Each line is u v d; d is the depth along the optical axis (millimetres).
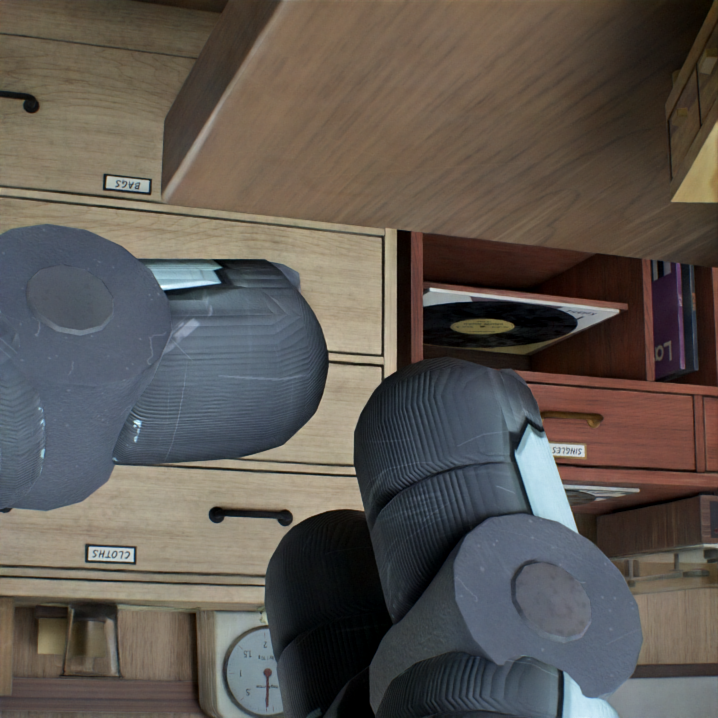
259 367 161
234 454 167
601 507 2268
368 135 393
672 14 315
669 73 348
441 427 144
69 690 2056
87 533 1668
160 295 157
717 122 293
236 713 1937
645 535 2168
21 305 148
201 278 164
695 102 314
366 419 152
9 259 151
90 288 153
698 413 2022
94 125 1774
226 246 1803
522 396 153
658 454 1983
